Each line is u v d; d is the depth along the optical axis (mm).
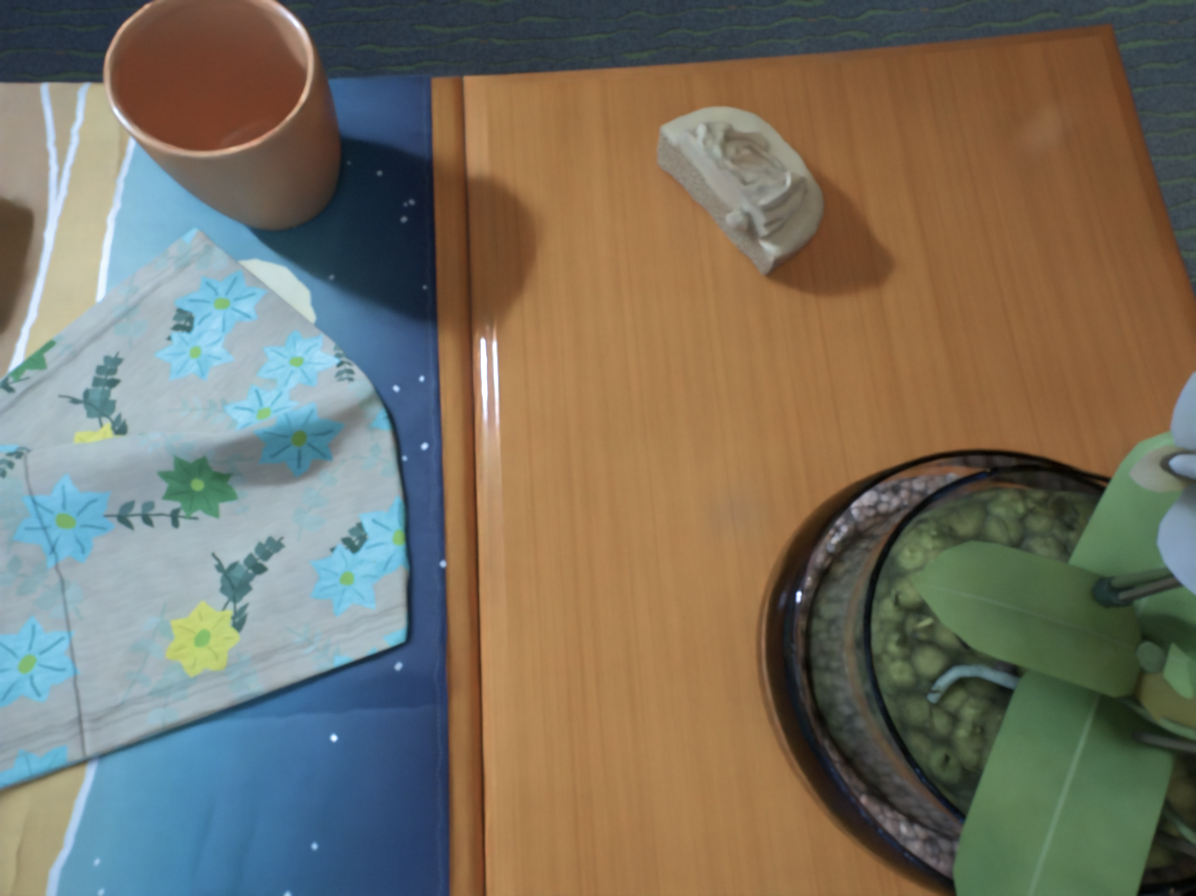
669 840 437
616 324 532
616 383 519
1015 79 588
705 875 432
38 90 585
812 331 529
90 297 537
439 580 479
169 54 504
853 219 555
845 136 575
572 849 436
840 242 550
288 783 446
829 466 501
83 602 473
